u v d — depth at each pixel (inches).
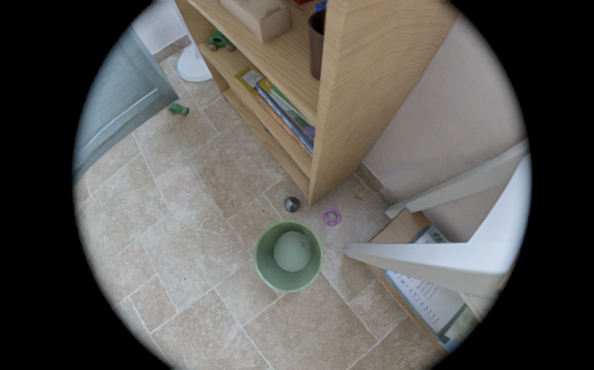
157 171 39.26
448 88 15.46
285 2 15.84
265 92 22.11
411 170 26.50
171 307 31.52
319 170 18.63
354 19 5.67
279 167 39.17
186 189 38.02
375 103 13.80
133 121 40.75
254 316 31.31
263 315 31.33
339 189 37.68
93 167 39.87
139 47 30.28
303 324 30.86
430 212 28.41
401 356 28.74
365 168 36.09
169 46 47.29
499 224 8.39
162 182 38.52
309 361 29.01
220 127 42.10
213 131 41.83
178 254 34.33
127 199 37.50
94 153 38.44
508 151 12.87
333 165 21.12
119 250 34.38
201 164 39.58
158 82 37.45
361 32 6.42
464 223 23.39
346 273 33.23
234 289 32.60
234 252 34.46
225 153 40.23
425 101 18.24
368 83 10.27
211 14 15.61
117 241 34.90
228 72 27.68
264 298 32.17
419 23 8.37
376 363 28.59
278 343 29.96
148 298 31.86
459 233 25.31
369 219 35.92
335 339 30.04
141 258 34.02
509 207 8.64
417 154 23.69
